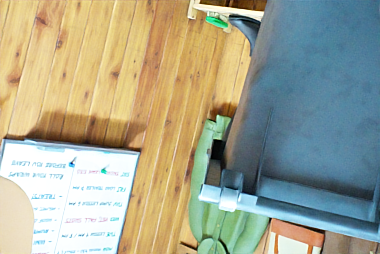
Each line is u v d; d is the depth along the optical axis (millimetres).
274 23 1610
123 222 3067
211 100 3477
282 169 1512
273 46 1586
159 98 3140
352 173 1509
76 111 2731
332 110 1518
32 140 2509
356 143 1513
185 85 3281
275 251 3064
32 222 89
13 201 87
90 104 2790
